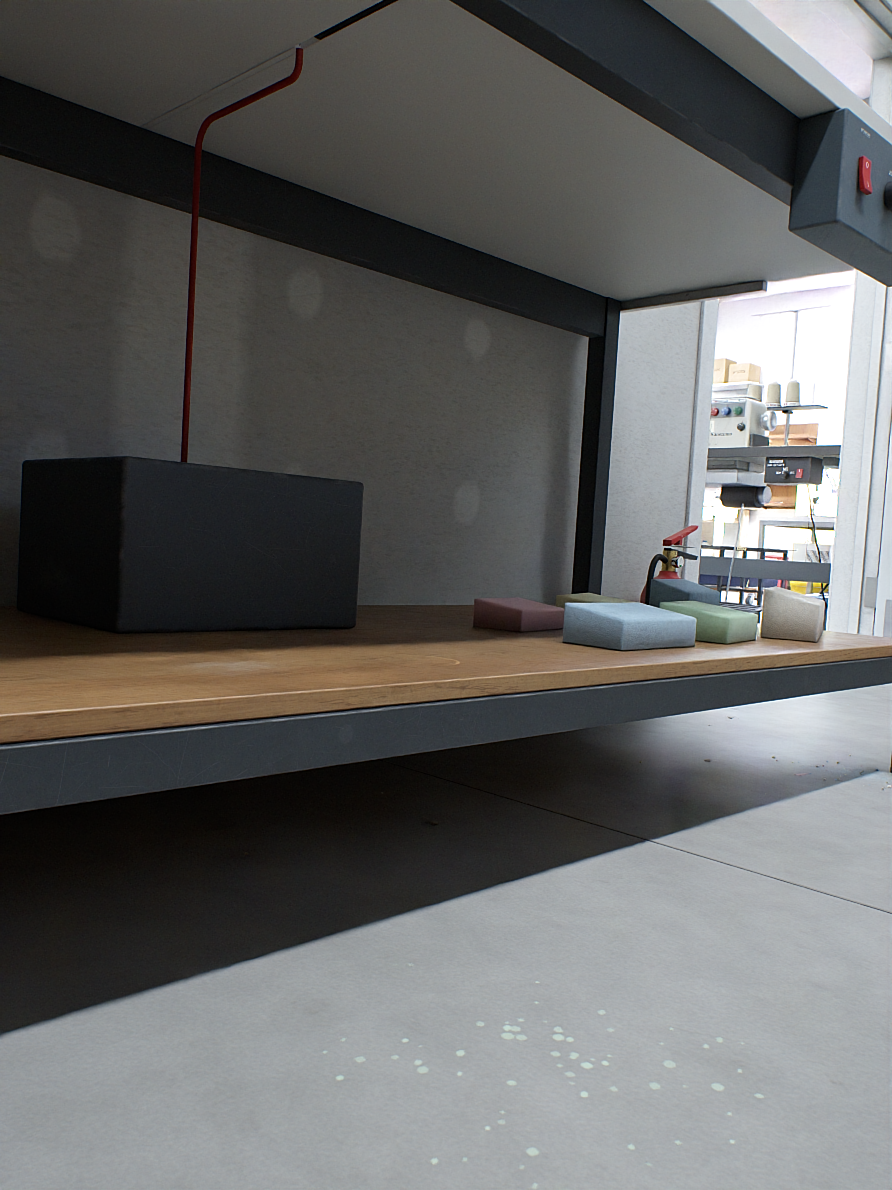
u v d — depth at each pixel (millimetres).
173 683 721
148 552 1032
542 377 2029
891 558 3218
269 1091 592
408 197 1510
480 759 1539
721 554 6838
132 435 1414
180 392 1461
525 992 744
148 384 1425
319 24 1014
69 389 1345
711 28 976
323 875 973
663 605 1377
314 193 1503
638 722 1963
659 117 999
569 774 1473
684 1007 735
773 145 1122
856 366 3360
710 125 1029
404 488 1788
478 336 1889
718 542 9722
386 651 1008
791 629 1464
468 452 1896
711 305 2431
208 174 1376
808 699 2445
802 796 1423
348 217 1551
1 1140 530
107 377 1381
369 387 1712
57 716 595
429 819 1190
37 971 730
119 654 862
